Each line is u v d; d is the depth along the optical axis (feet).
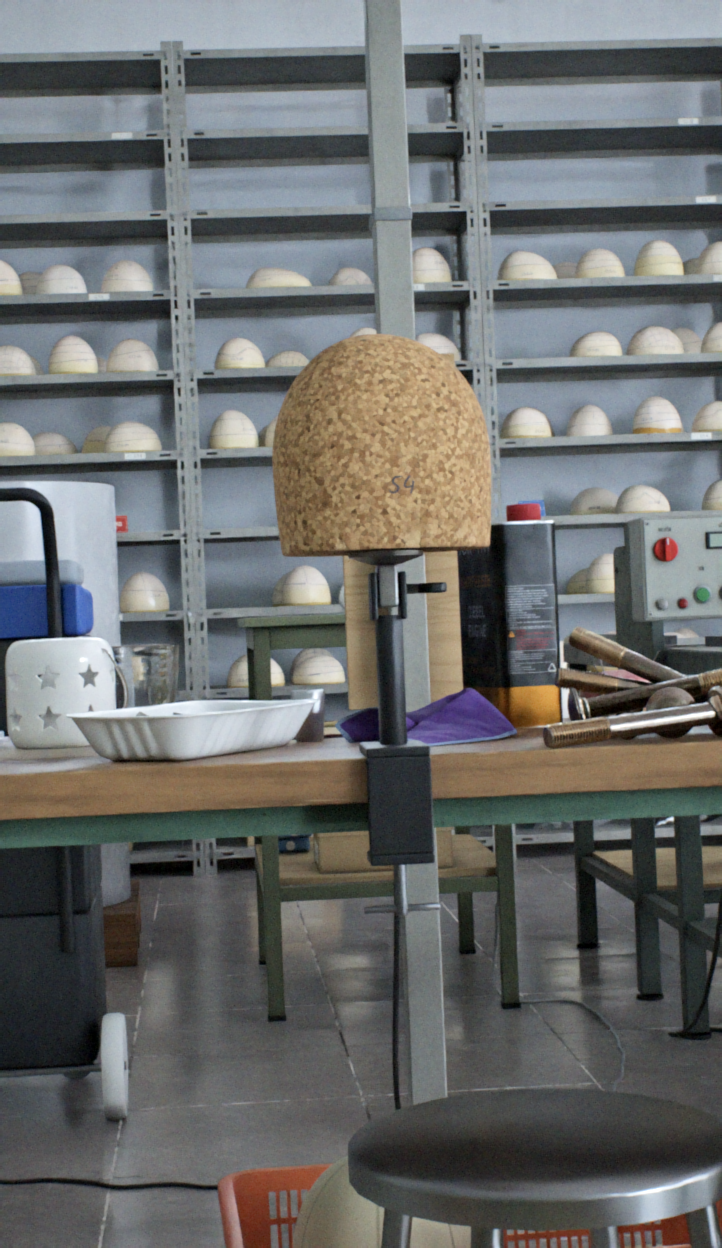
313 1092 11.588
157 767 4.956
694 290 23.372
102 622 16.745
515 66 23.111
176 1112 11.250
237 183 23.741
